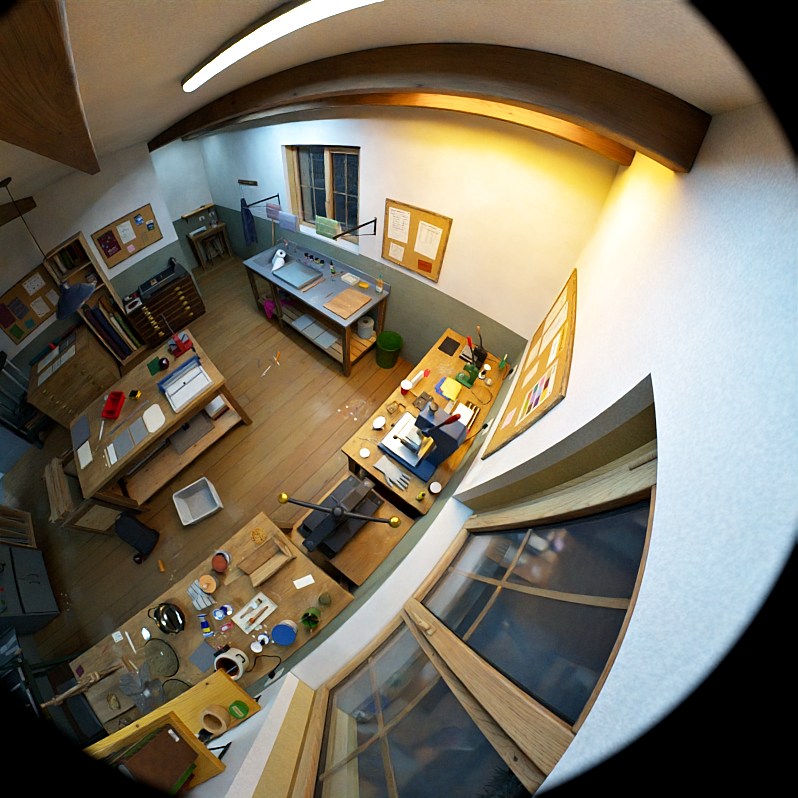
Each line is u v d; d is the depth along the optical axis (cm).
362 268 271.1
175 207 373.3
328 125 176.9
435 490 133.4
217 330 350.8
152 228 276.0
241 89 85.4
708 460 8.3
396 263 232.6
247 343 333.8
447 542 94.7
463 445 159.8
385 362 296.4
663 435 16.6
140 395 176.9
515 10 13.7
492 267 169.8
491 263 168.5
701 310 15.1
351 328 321.3
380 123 149.9
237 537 115.1
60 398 194.5
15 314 150.4
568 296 104.7
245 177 306.5
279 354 318.9
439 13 21.4
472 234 165.4
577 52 17.5
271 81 73.9
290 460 233.6
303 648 71.3
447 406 180.3
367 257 255.8
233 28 24.8
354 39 39.3
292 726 23.6
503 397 155.4
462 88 42.9
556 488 53.9
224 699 29.1
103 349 264.9
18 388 175.1
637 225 42.8
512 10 14.0
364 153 177.7
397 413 177.8
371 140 165.2
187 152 324.6
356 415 267.5
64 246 163.9
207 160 345.6
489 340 210.4
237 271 456.3
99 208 198.9
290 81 69.8
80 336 223.5
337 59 54.0
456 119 115.9
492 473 80.4
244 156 277.1
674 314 21.6
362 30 33.2
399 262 230.2
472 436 159.1
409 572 86.5
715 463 7.3
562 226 114.7
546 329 125.7
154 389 181.9
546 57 24.0
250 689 49.1
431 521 107.7
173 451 209.4
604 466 38.9
